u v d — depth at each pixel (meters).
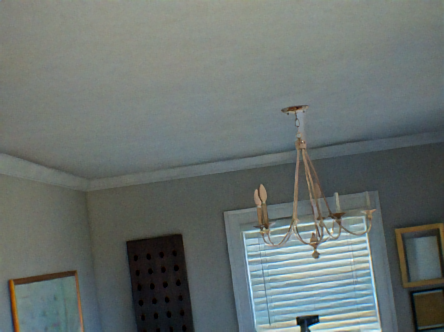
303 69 2.672
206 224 5.206
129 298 5.202
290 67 2.614
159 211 5.242
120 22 1.864
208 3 1.809
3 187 3.769
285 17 2.009
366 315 5.078
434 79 3.189
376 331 5.074
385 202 5.117
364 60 2.653
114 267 5.232
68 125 3.138
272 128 3.997
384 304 5.037
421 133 5.079
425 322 4.999
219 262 5.174
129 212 5.259
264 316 5.130
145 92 2.706
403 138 5.098
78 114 2.937
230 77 2.648
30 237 4.058
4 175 3.806
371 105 3.665
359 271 5.128
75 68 2.242
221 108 3.222
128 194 5.272
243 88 2.866
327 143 4.999
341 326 5.081
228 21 1.978
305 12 1.987
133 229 5.245
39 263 4.141
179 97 2.875
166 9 1.812
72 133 3.341
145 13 1.821
